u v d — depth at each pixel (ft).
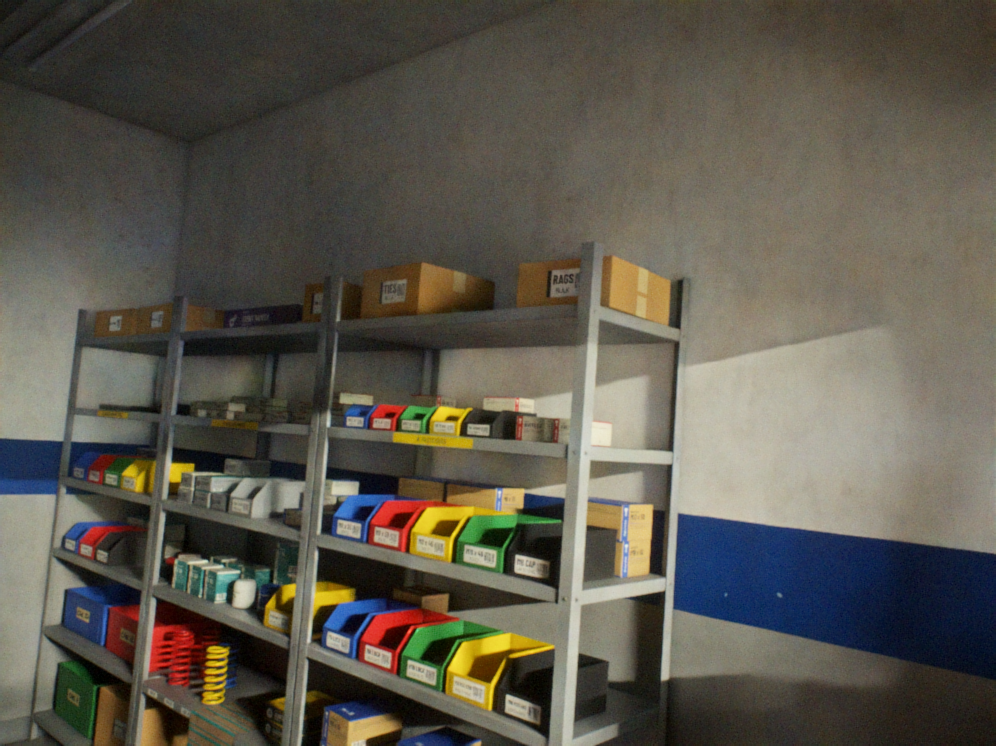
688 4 7.423
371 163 10.342
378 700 8.008
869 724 5.739
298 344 9.633
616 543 6.647
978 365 5.536
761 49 6.884
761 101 6.830
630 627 7.102
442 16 9.000
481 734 8.087
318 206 11.026
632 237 7.547
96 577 12.636
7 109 11.723
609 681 7.181
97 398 12.652
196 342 10.350
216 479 9.552
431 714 8.572
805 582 6.144
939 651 5.500
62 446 12.270
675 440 6.852
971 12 5.815
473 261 8.912
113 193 12.839
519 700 6.083
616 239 7.666
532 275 6.540
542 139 8.434
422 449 8.990
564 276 6.345
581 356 5.943
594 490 7.514
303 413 8.433
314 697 8.743
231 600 9.391
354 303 8.507
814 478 6.186
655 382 7.210
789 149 6.616
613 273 6.106
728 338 6.789
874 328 6.017
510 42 8.910
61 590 12.256
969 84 5.771
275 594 8.491
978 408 5.507
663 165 7.408
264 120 12.236
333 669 9.725
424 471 8.991
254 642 10.883
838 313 6.205
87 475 11.815
